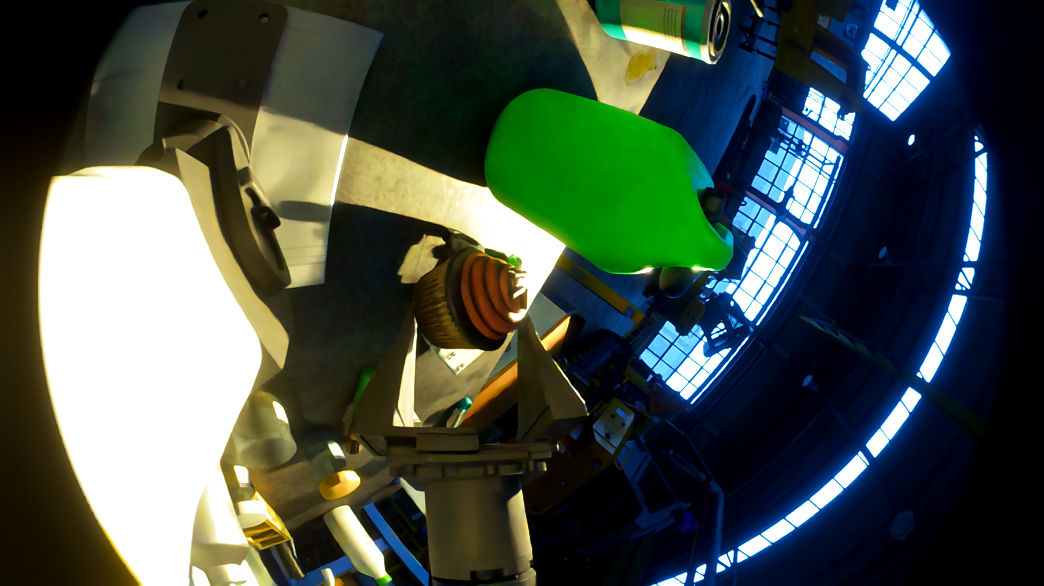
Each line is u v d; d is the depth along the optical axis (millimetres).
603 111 196
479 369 597
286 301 85
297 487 334
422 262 302
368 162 190
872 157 6407
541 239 458
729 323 7866
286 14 65
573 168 200
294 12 70
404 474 104
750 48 2766
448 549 95
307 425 291
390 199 226
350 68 123
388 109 173
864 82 1393
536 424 156
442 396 546
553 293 2467
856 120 6495
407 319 157
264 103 96
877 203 6757
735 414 12473
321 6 85
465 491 116
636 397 6183
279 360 53
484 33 177
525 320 179
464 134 238
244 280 52
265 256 59
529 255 462
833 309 9152
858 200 7620
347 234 213
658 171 165
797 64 2193
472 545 96
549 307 1300
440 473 114
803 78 2362
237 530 91
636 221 182
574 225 219
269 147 115
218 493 100
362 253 236
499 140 239
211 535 62
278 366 51
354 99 139
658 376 6683
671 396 5777
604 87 325
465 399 631
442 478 113
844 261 8434
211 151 51
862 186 7289
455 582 85
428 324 156
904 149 4445
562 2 192
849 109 1866
